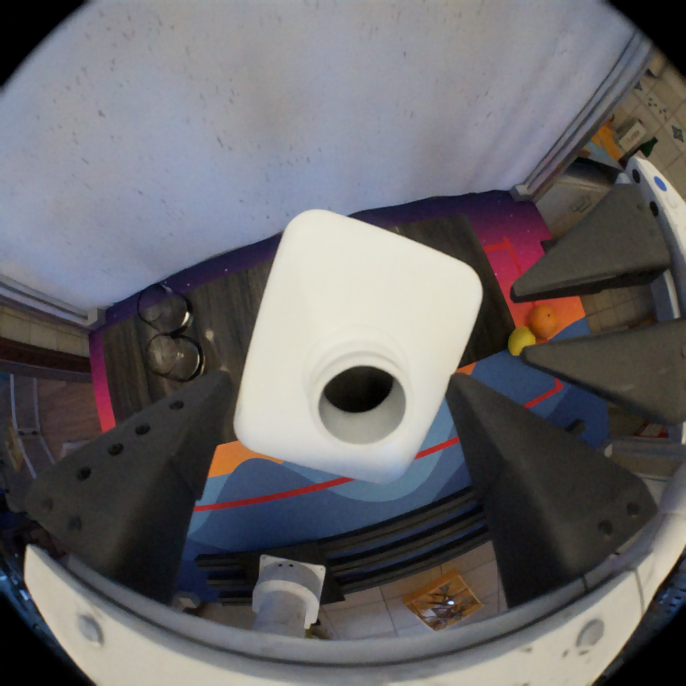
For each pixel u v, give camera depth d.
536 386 0.544
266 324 0.088
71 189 0.211
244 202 0.438
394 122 0.349
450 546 0.470
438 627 0.937
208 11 0.093
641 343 0.058
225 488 0.490
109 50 0.068
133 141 0.217
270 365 0.088
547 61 0.185
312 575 0.413
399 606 1.051
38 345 0.530
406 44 0.199
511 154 0.468
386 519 0.491
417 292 0.086
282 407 0.089
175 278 0.557
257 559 0.433
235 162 0.342
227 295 0.551
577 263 0.075
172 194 0.349
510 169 0.535
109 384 0.508
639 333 0.059
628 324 0.967
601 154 0.495
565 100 0.271
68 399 1.159
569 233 0.077
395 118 0.341
